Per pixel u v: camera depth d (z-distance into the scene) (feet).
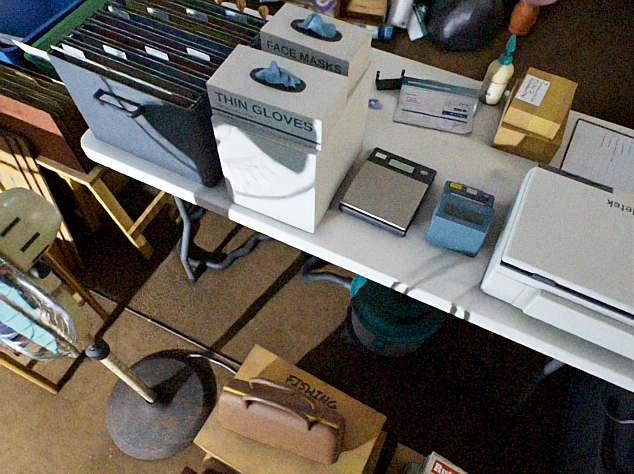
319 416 3.050
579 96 8.018
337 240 3.618
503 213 3.771
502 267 3.066
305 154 2.911
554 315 3.075
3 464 4.975
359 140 3.902
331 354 5.638
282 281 6.131
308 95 2.802
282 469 3.446
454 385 5.433
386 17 8.689
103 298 5.972
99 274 6.146
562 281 2.922
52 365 5.523
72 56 3.378
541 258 2.993
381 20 8.672
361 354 5.643
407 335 4.749
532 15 8.487
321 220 3.711
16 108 4.197
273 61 2.814
